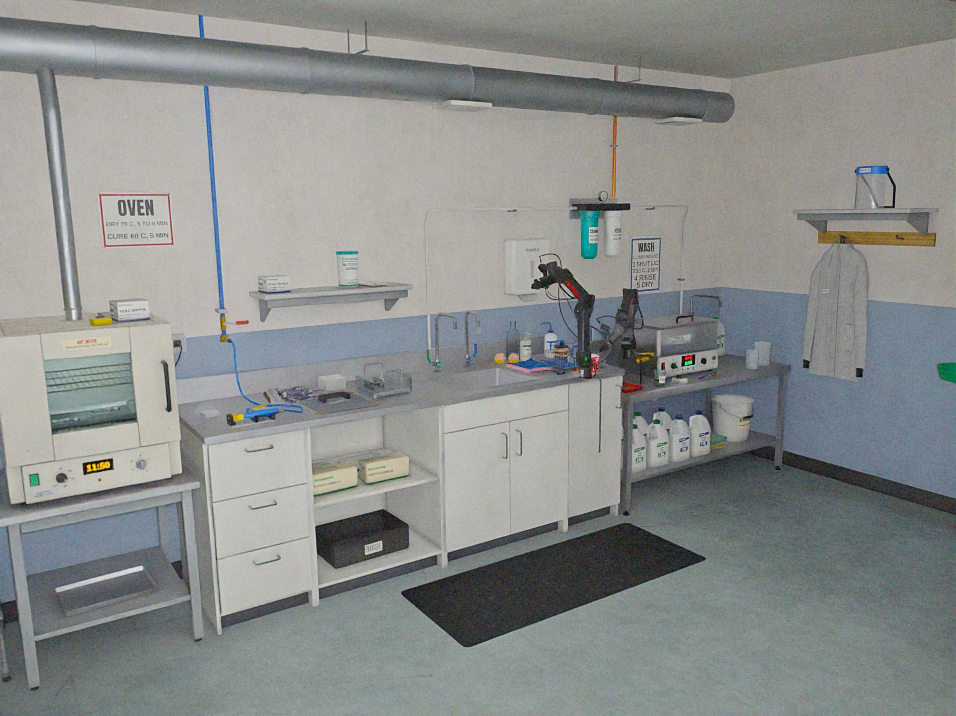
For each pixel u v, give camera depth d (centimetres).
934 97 443.7
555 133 479.4
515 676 306.5
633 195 522.1
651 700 290.3
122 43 316.5
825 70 496.3
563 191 489.3
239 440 330.1
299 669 313.3
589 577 386.0
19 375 284.0
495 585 379.1
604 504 455.0
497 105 426.1
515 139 464.0
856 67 479.4
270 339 399.9
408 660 318.5
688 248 558.5
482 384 450.0
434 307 450.4
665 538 432.8
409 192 430.9
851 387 505.6
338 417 351.9
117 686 303.6
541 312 493.9
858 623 341.8
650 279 541.2
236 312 388.3
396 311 437.3
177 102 359.3
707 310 579.3
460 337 463.2
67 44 305.8
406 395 389.2
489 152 455.4
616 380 445.6
